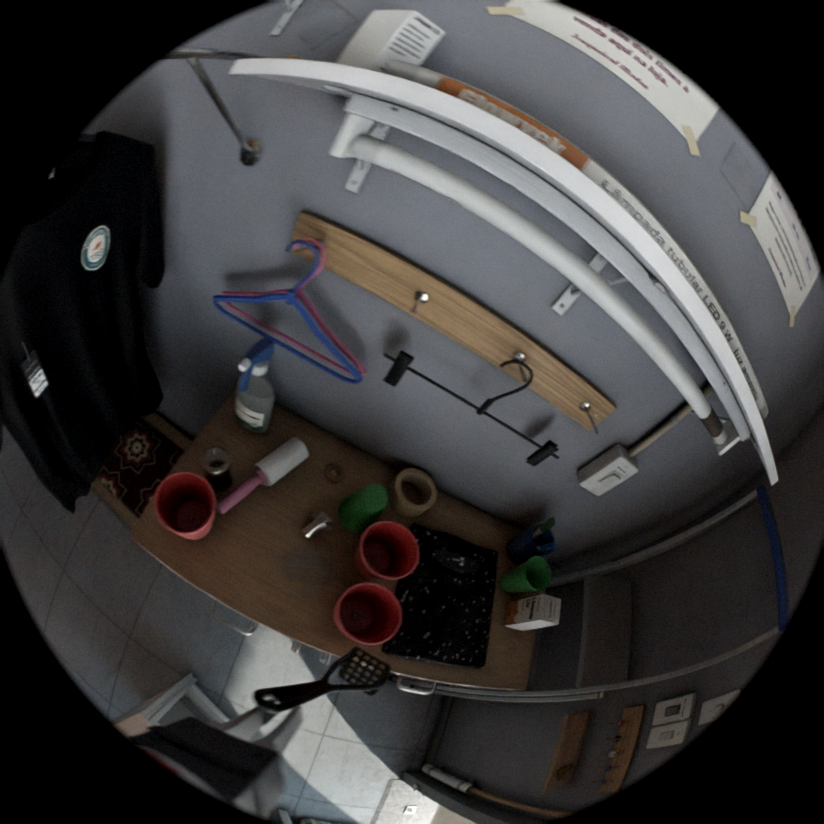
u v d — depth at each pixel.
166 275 0.515
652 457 0.524
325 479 0.639
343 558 0.555
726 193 0.177
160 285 0.538
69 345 0.301
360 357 0.552
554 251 0.239
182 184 0.363
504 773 0.491
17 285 0.111
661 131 0.173
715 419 0.285
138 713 0.190
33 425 0.232
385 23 0.122
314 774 0.581
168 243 0.457
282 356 0.596
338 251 0.412
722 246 0.235
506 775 0.476
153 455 0.833
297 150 0.321
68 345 0.298
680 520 0.631
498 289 0.410
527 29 0.129
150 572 0.867
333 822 0.346
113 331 0.429
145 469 0.794
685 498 0.572
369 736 0.825
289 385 0.647
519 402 0.530
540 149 0.142
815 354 0.196
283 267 0.461
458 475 0.706
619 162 0.236
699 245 0.256
